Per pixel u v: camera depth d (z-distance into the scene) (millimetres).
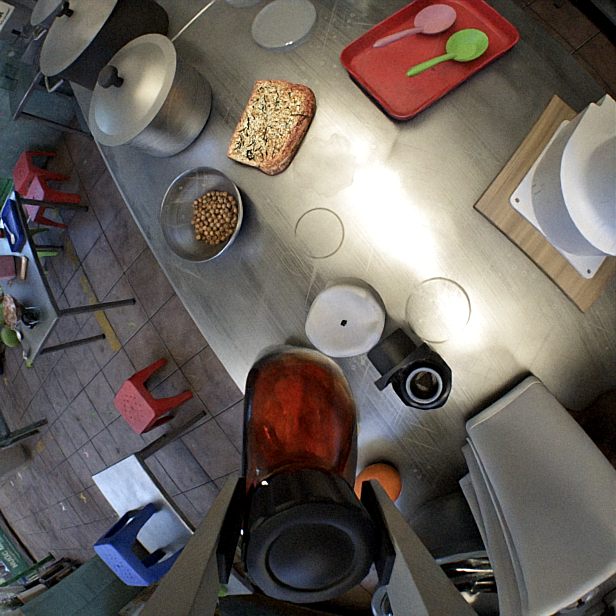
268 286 385
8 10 689
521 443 234
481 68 283
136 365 1588
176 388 1505
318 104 356
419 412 335
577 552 111
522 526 164
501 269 303
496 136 296
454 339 322
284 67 366
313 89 356
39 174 1604
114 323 1625
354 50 326
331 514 55
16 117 1063
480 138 302
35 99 1402
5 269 1129
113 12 315
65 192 1747
